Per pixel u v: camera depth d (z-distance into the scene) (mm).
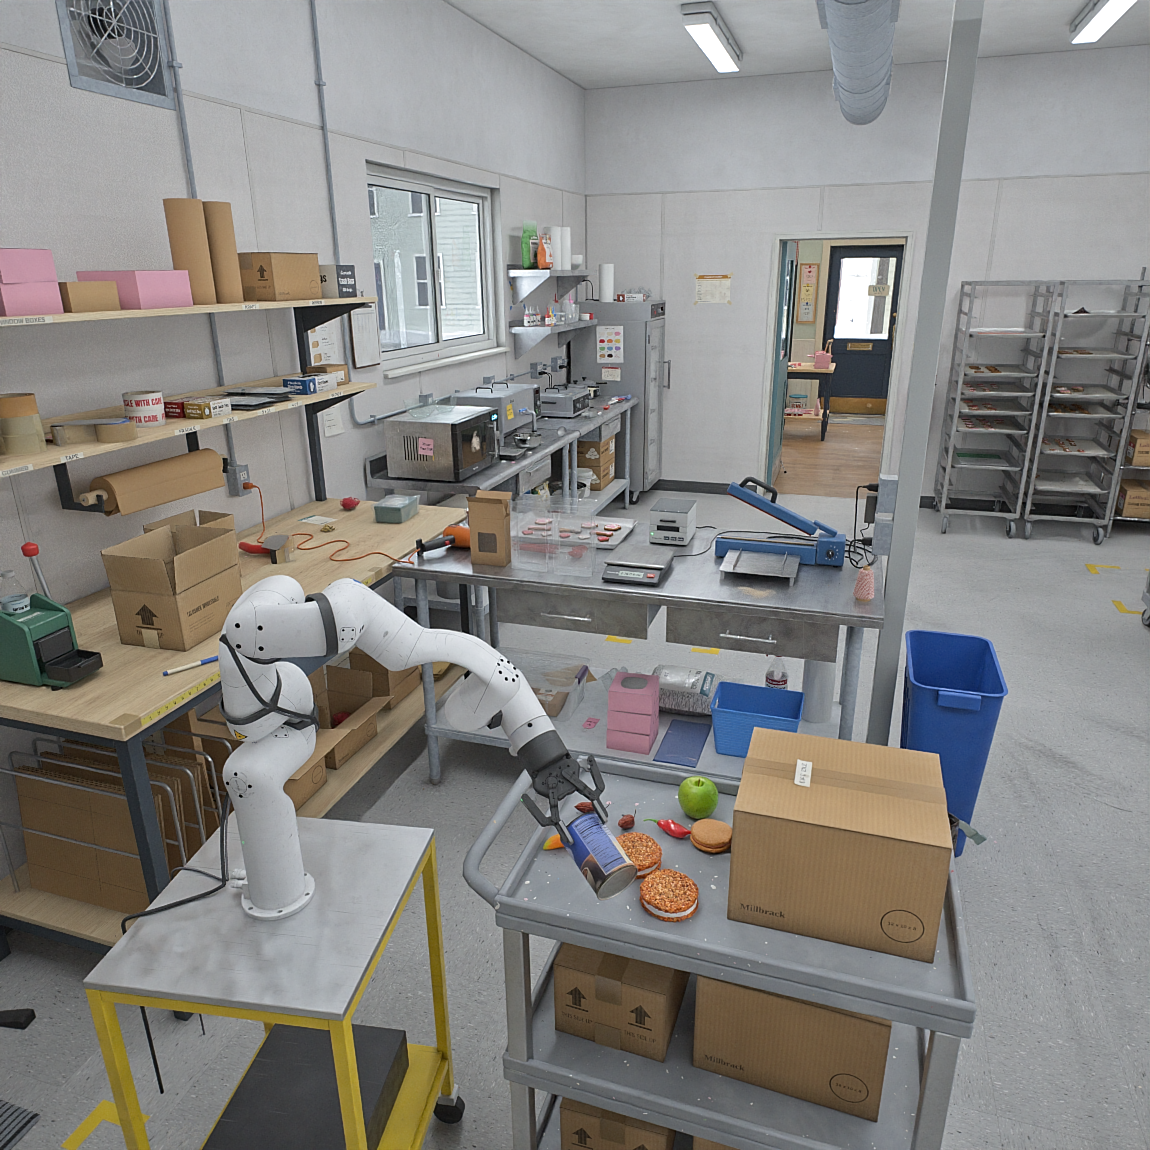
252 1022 2209
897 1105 1427
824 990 1234
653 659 4247
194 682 2082
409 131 4252
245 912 1473
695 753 2927
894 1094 1446
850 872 1269
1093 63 5625
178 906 1494
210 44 2954
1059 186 5898
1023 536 6111
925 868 1227
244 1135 1585
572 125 6479
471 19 4765
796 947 1310
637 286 7020
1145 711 3694
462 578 2825
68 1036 2175
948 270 2391
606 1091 1440
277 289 2898
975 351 6387
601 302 6580
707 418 7187
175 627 2229
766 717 2796
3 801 2474
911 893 1248
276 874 1450
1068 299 6095
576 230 6795
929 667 3014
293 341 3539
